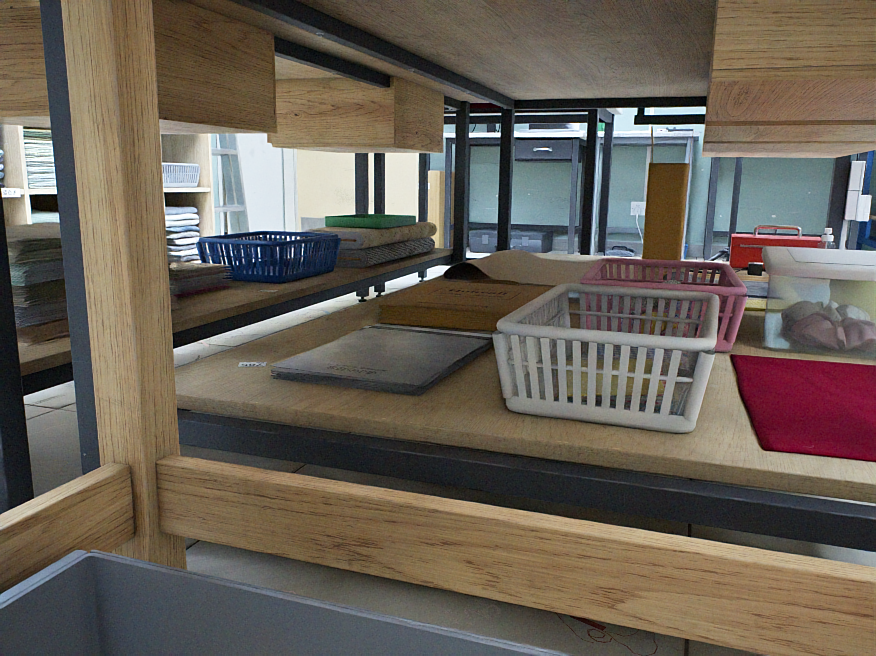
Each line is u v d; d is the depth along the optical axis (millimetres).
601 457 681
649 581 528
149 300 635
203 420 794
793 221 4481
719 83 616
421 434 738
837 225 2213
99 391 645
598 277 1379
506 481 685
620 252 4463
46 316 1073
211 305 1397
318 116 2024
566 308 1051
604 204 3021
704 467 652
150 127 619
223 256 1717
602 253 3022
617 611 540
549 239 4793
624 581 534
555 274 1906
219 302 1431
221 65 1242
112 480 630
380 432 753
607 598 541
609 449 678
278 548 631
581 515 1035
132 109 598
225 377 899
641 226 4778
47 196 2949
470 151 5018
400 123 1997
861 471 635
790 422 755
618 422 736
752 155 2119
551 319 988
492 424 741
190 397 824
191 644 557
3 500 904
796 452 673
